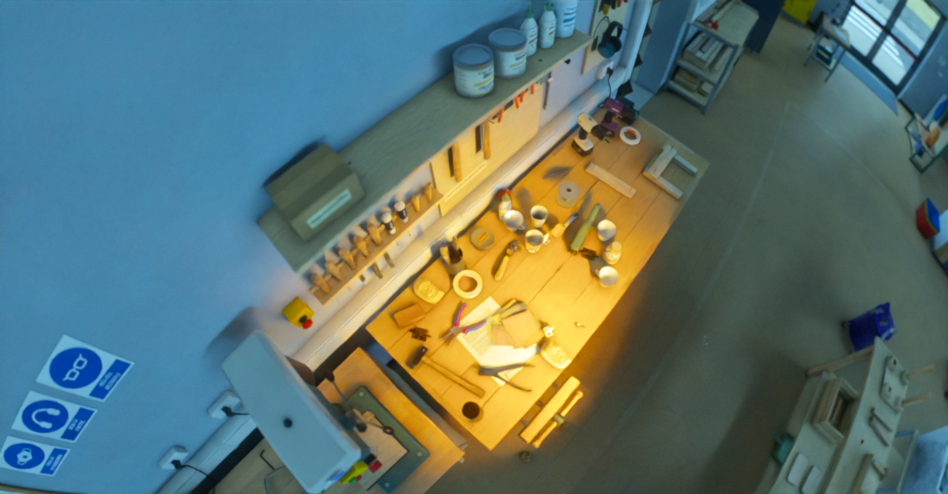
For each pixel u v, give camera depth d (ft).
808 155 9.832
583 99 6.157
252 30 1.763
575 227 5.433
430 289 4.920
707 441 6.403
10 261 1.067
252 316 3.344
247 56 1.852
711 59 9.795
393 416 4.584
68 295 1.553
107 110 1.311
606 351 7.464
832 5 12.594
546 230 5.427
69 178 1.284
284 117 2.369
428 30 2.835
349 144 3.022
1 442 1.080
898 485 3.695
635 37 5.919
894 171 9.630
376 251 4.078
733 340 7.340
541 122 5.697
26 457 1.354
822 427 5.297
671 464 6.281
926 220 7.714
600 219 5.480
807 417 5.673
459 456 4.391
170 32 1.370
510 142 5.215
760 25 11.196
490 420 4.296
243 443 4.617
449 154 4.244
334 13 2.110
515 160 5.564
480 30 3.292
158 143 1.703
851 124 10.766
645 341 7.503
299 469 2.453
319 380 5.385
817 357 6.882
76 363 1.763
